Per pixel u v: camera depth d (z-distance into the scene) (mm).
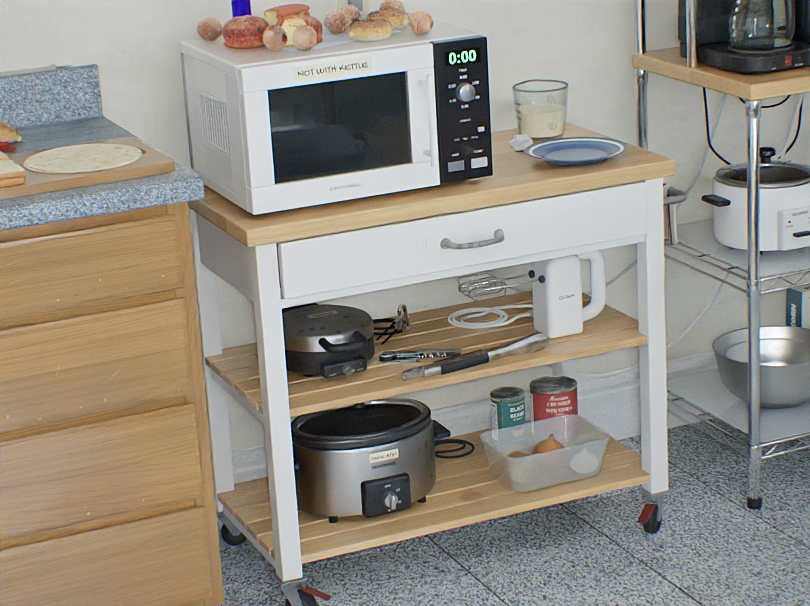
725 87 3903
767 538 3947
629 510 4118
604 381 4456
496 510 3834
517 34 4157
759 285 3946
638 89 4228
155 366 3348
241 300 4051
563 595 3752
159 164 3303
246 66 3435
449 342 3909
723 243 4127
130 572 3427
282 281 3509
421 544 4013
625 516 4090
